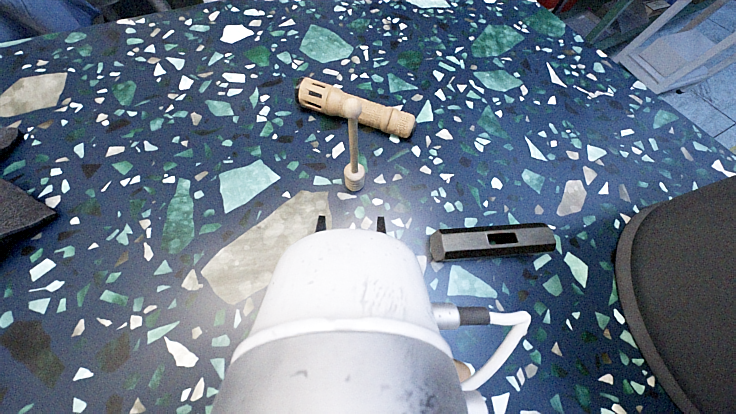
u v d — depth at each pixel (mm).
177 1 806
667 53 1303
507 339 105
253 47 309
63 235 203
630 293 204
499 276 213
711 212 172
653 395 185
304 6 350
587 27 1429
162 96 268
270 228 216
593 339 197
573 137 283
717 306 151
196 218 216
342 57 312
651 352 188
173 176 231
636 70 1388
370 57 316
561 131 286
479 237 193
